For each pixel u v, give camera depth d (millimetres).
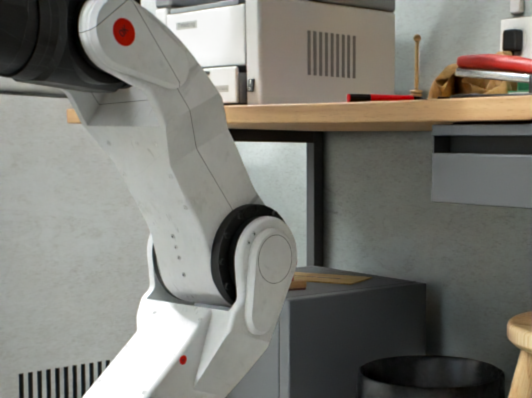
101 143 1262
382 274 2238
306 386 1848
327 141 2344
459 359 1880
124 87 1201
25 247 2189
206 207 1266
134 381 1243
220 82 1849
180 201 1246
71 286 2268
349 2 1919
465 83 1512
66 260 2254
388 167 2196
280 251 1315
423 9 2080
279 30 1812
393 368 1873
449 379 1886
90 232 2286
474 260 2028
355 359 1926
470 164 1216
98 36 1076
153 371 1243
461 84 1553
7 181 2149
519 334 1384
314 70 1875
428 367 1893
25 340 2210
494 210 1978
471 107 1198
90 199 2278
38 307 2222
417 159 2127
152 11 2867
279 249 1313
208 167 1263
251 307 1281
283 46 1822
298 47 1845
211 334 1280
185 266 1307
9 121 2141
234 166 1299
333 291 1912
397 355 2004
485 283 2010
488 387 1681
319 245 2370
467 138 1258
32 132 2175
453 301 2080
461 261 2055
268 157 2520
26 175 2175
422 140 2111
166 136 1181
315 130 2236
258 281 1286
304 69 1859
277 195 2505
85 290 2292
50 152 2206
